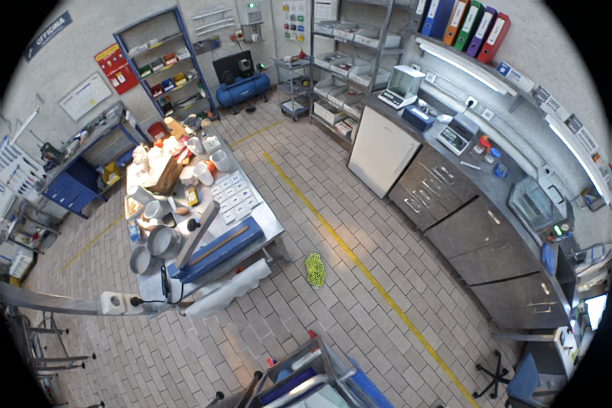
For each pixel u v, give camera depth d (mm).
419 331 1172
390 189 1671
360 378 494
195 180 863
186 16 1337
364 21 1150
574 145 281
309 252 1555
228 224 780
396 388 957
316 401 432
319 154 2117
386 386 977
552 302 467
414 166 1187
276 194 1852
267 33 2132
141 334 1140
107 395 723
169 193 859
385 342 1160
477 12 392
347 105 1709
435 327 1169
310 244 1590
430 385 922
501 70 509
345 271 1465
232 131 2403
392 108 1147
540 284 555
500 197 764
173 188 890
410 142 1101
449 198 1045
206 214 477
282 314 1307
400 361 1068
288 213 1744
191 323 1243
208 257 638
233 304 1341
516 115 669
